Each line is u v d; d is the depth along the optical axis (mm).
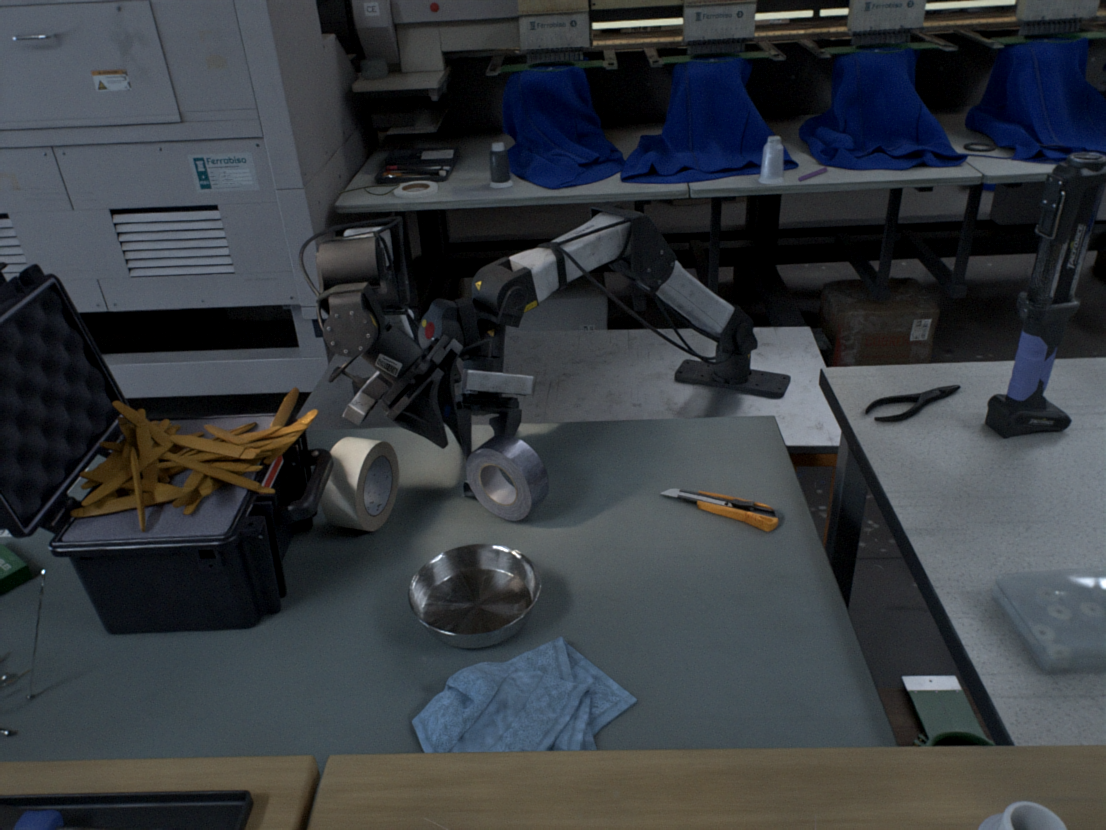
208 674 960
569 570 1073
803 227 3553
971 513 1001
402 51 2813
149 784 703
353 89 2718
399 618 1017
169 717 912
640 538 1118
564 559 1091
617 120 3148
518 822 656
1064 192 966
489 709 853
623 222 1242
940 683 1584
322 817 669
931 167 2505
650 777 683
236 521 955
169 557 952
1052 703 773
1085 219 989
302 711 909
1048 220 997
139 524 960
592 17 2848
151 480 1008
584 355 1718
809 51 3016
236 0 2123
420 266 3472
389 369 1074
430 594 1031
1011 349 3121
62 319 1062
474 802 673
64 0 2133
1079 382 1235
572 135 2773
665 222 4469
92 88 2233
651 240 1288
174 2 2129
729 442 1296
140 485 988
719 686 908
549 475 1248
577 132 2767
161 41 2175
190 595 983
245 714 910
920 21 2650
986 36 2981
